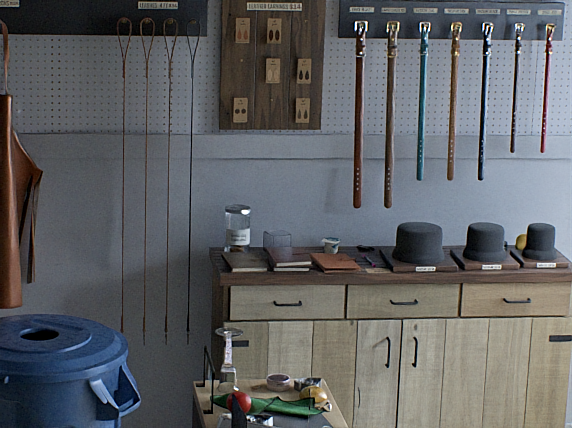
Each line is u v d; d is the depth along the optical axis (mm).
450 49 5934
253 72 5810
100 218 5907
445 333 5801
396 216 6071
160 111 5837
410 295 5744
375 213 6055
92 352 5120
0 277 5660
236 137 5883
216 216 5969
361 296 5718
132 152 5842
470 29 5885
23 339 5191
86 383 5067
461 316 5793
